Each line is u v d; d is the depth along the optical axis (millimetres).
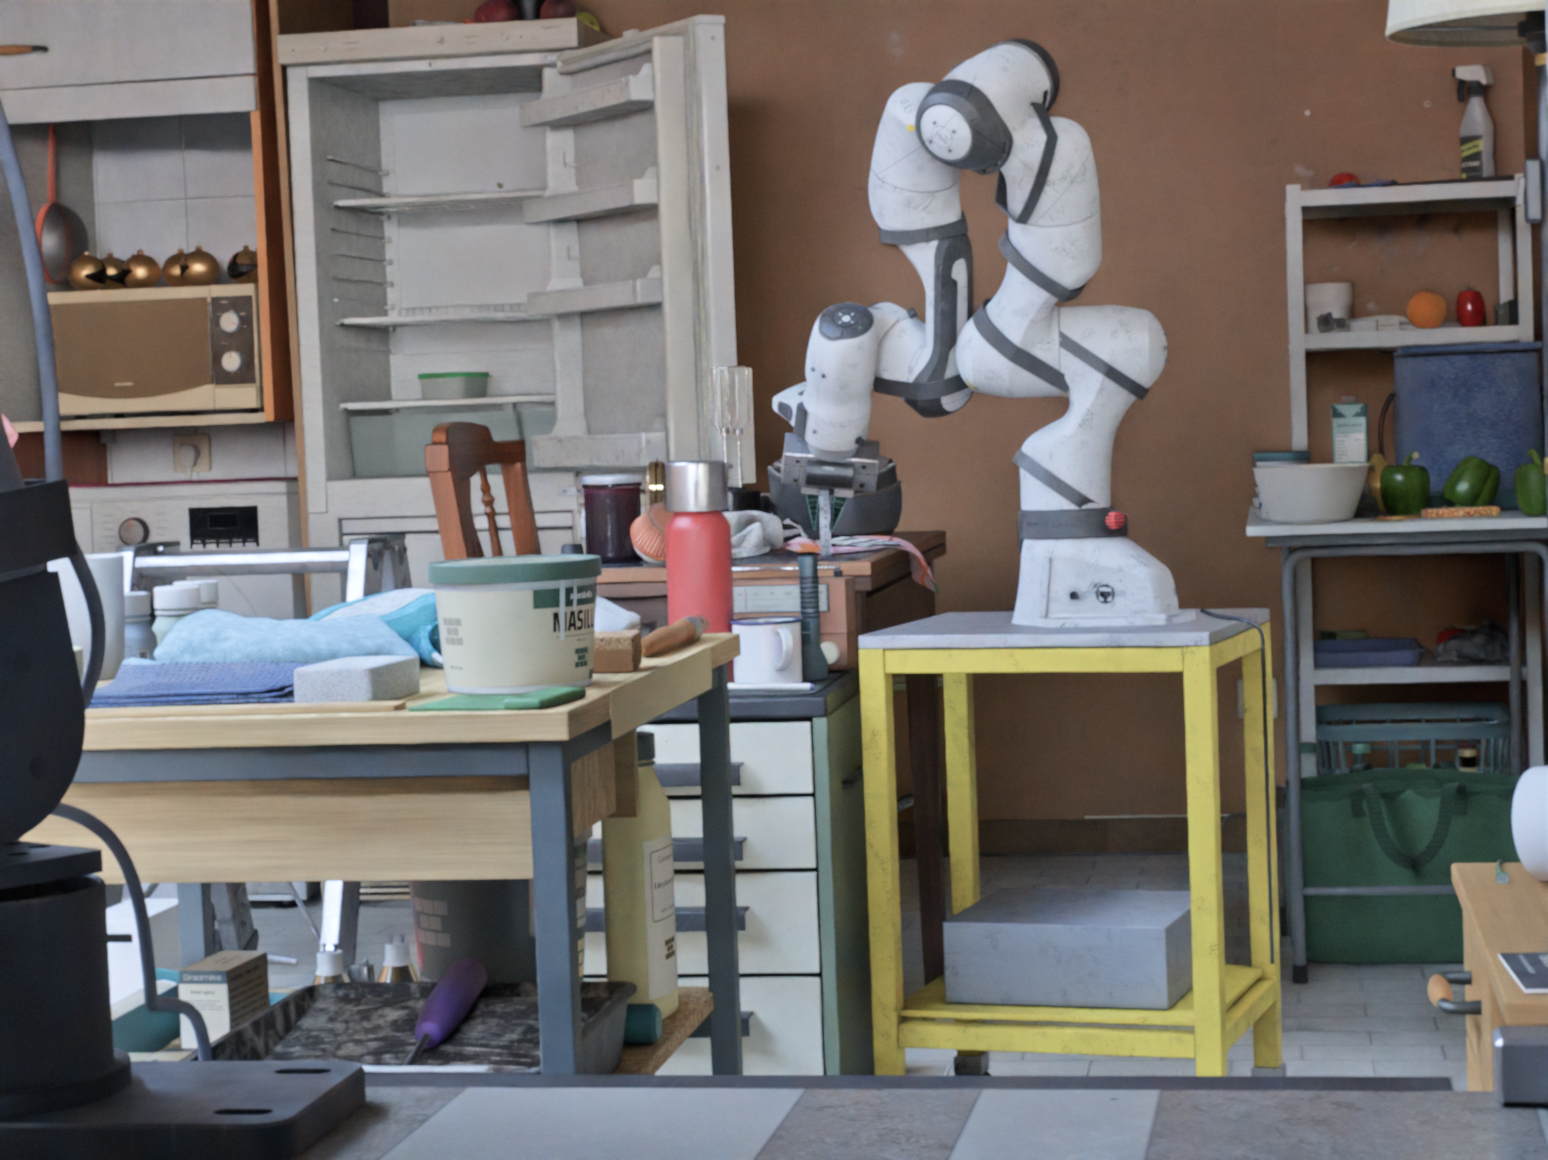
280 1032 2373
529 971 2604
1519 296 5647
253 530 5933
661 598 4004
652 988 2573
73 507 5993
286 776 2111
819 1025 3528
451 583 2190
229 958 2469
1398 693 6206
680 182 5291
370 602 2580
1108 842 6309
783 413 3883
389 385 6377
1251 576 6241
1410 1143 750
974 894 3965
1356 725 5767
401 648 2388
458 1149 781
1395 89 6136
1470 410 5218
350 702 2121
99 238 6603
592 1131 795
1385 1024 4512
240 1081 824
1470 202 6090
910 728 4784
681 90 5286
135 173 6581
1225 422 6231
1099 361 3651
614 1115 813
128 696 2178
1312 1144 753
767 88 6345
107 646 2453
